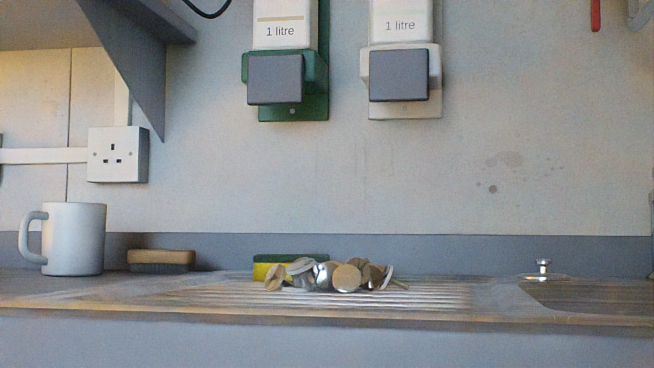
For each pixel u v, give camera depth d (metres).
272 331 0.410
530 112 0.977
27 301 0.495
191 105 1.072
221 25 1.072
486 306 0.570
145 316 0.446
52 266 0.867
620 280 0.854
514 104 0.982
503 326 0.411
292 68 0.923
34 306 0.489
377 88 0.899
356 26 1.032
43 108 1.118
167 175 1.071
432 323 0.423
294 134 1.038
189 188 1.063
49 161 1.092
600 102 0.960
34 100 1.122
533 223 0.965
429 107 0.991
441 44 0.996
